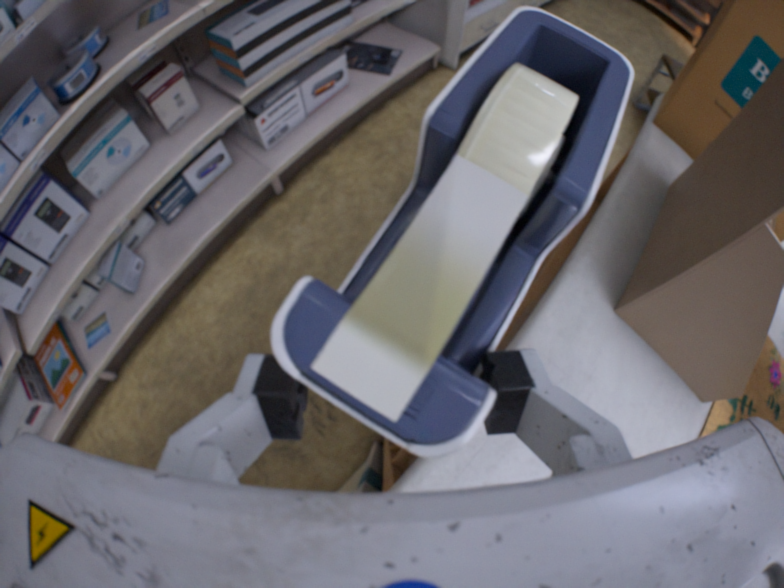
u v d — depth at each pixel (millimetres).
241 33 814
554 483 56
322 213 1478
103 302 1193
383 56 1548
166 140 978
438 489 262
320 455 1215
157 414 1232
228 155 1310
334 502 55
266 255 1424
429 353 74
